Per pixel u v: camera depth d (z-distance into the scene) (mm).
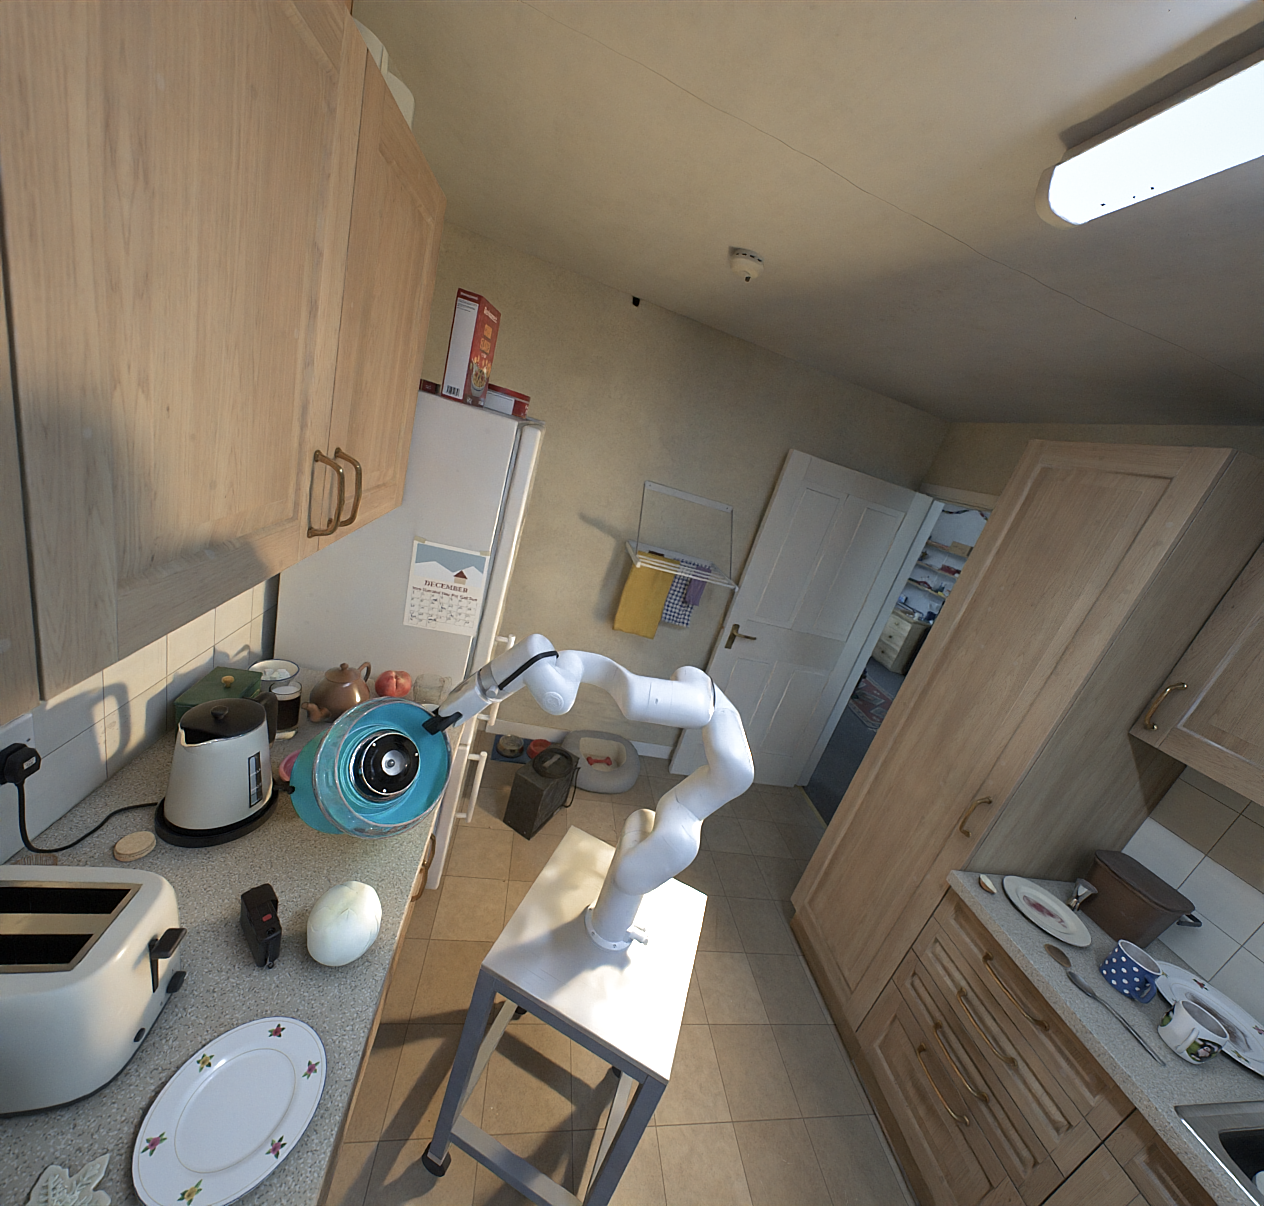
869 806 1801
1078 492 1348
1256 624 1148
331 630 1387
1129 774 1396
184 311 441
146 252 392
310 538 797
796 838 2709
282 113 506
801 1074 1613
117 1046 559
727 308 1908
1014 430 2214
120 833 833
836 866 1889
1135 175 629
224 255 473
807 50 696
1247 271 849
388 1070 1322
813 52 696
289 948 750
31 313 318
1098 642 1220
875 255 1181
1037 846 1444
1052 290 1092
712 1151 1365
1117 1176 980
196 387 477
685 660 2830
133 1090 572
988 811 1385
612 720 2893
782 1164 1384
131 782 923
